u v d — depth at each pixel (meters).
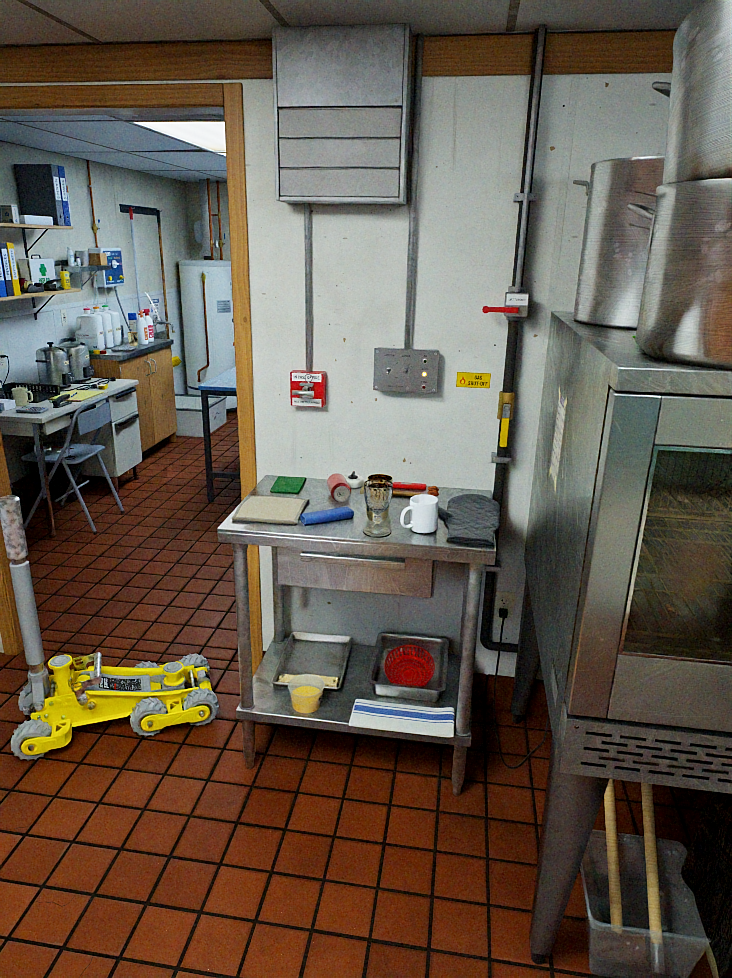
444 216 2.086
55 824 2.086
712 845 1.612
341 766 2.339
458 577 2.487
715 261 1.070
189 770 2.309
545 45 1.860
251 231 2.190
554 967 1.700
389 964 1.699
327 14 1.765
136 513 4.468
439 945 1.747
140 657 2.929
